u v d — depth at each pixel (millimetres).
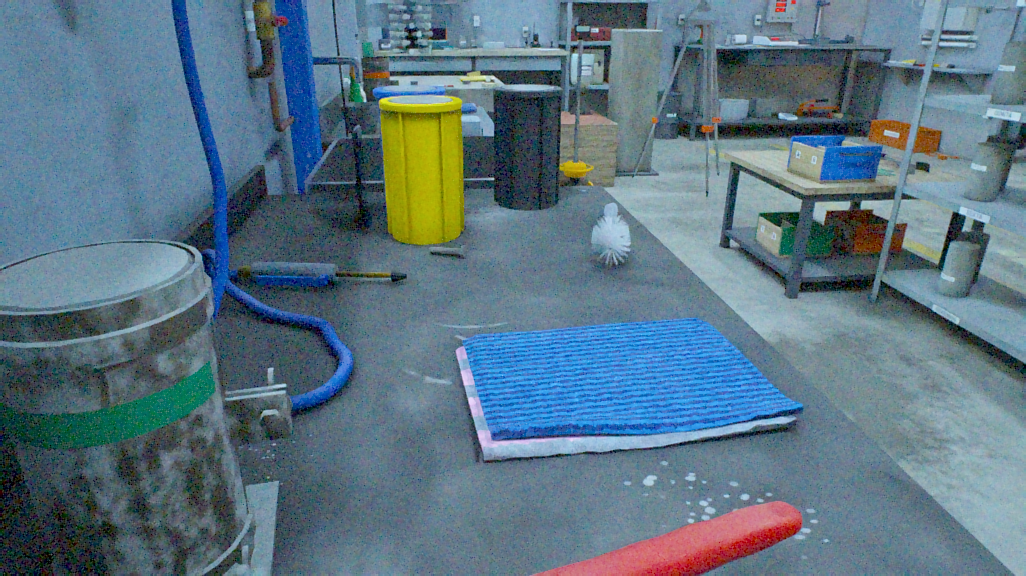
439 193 983
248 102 1346
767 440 541
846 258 2994
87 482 322
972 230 2607
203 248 907
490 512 462
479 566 416
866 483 491
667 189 4597
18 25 588
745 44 6770
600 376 606
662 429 532
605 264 927
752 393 580
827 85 7048
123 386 312
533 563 418
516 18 6396
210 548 372
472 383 607
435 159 961
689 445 535
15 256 570
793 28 6768
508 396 574
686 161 5500
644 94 4794
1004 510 1600
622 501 473
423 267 913
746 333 726
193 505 356
